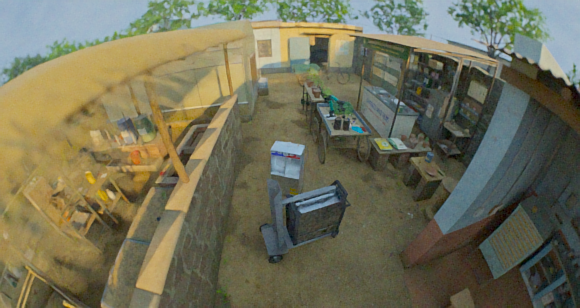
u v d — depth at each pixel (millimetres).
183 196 1538
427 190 2579
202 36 1314
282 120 5262
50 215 1619
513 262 839
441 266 1760
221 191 2521
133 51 576
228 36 2019
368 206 2791
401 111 3586
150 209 2051
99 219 2107
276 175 2879
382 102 4149
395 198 2862
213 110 5023
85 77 352
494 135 806
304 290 1860
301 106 6027
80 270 1615
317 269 2064
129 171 3641
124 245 1590
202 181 1907
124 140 3596
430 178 2405
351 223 2573
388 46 3289
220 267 2092
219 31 1927
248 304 1731
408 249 1869
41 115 208
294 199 1880
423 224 2369
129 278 1295
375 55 7178
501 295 997
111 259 1943
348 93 7075
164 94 4611
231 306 1702
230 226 2612
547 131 586
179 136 4832
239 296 1809
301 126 4937
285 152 2656
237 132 3684
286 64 9772
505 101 667
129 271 1357
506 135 695
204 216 1861
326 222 2105
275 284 1935
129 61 541
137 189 3206
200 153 2057
